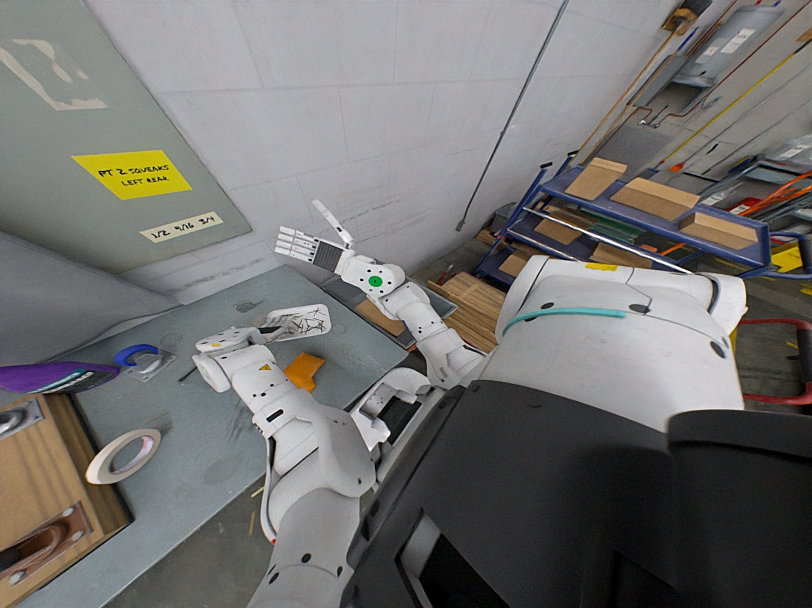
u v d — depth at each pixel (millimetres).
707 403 75
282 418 321
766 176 2421
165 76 371
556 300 132
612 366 87
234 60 406
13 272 372
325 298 789
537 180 1183
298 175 645
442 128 881
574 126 1874
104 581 379
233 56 402
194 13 345
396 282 415
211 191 524
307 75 489
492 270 1878
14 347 464
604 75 1498
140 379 574
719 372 85
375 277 413
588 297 120
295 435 315
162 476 467
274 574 175
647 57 1771
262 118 495
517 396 89
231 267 731
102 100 342
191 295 712
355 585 70
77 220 419
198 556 910
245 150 518
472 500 68
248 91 448
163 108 395
